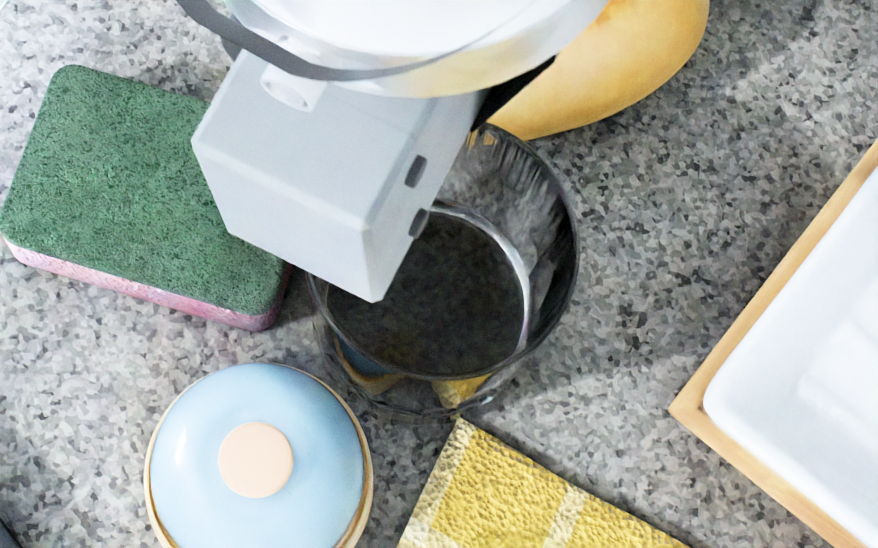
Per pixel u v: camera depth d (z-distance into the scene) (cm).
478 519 57.4
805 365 57.7
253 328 59.2
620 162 62.3
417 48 26.9
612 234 61.4
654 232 61.4
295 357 59.7
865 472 56.6
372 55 27.3
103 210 57.9
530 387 59.5
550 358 59.9
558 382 59.6
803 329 57.1
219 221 57.9
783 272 57.2
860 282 58.5
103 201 58.0
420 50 27.0
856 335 57.8
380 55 27.3
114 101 59.2
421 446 58.8
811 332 57.7
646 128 62.7
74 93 59.3
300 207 30.7
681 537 58.0
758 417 55.9
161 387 59.2
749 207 61.8
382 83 28.5
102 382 59.2
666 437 59.1
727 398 54.8
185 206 58.0
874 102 63.3
